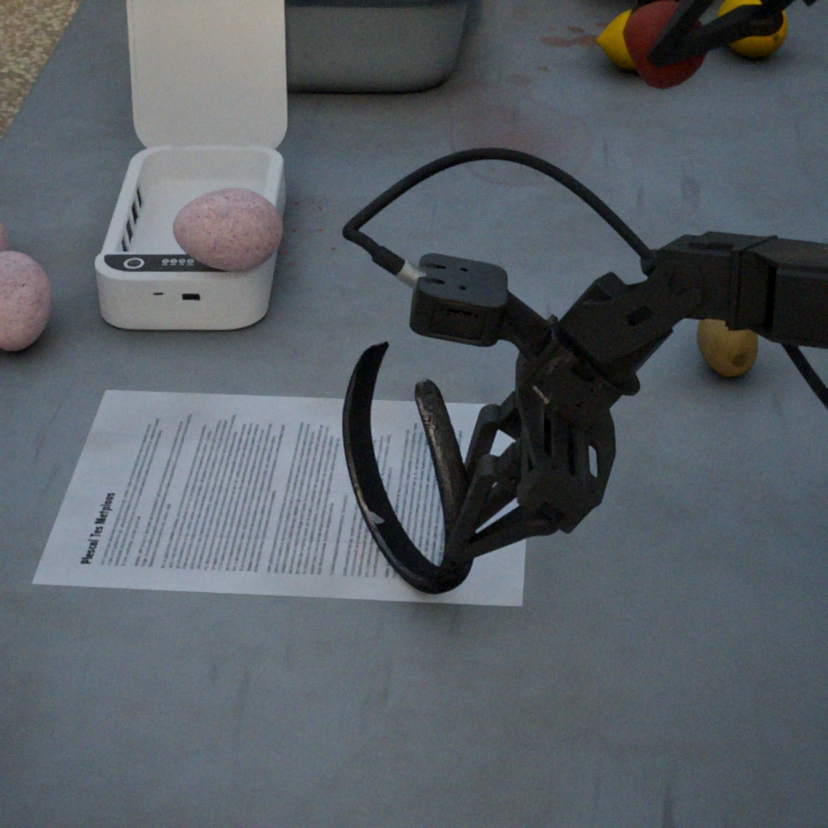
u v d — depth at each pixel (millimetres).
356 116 1663
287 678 1072
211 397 1305
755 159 1589
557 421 996
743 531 1177
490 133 1633
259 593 1133
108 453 1252
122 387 1316
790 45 1780
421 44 1654
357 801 994
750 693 1058
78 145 1623
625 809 987
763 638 1096
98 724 1043
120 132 1643
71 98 1700
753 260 931
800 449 1248
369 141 1623
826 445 1251
